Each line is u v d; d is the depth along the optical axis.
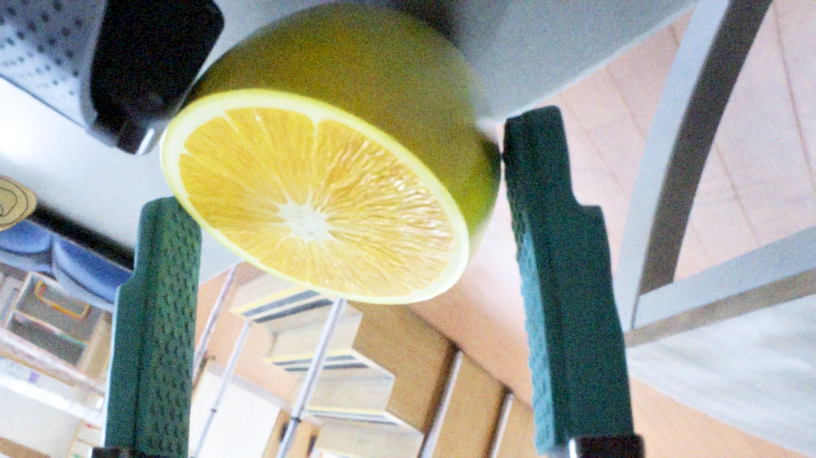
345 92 0.070
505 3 0.085
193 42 0.081
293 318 2.166
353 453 2.395
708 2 0.334
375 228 0.101
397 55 0.071
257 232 0.125
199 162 0.101
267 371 4.068
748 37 0.311
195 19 0.083
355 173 0.085
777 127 0.707
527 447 2.409
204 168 0.103
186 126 0.089
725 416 0.307
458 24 0.092
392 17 0.075
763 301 0.204
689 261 0.999
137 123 0.075
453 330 1.946
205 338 1.325
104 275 0.319
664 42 0.651
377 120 0.071
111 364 0.118
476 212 0.086
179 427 0.123
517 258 0.095
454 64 0.076
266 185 0.101
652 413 1.801
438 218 0.088
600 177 0.896
